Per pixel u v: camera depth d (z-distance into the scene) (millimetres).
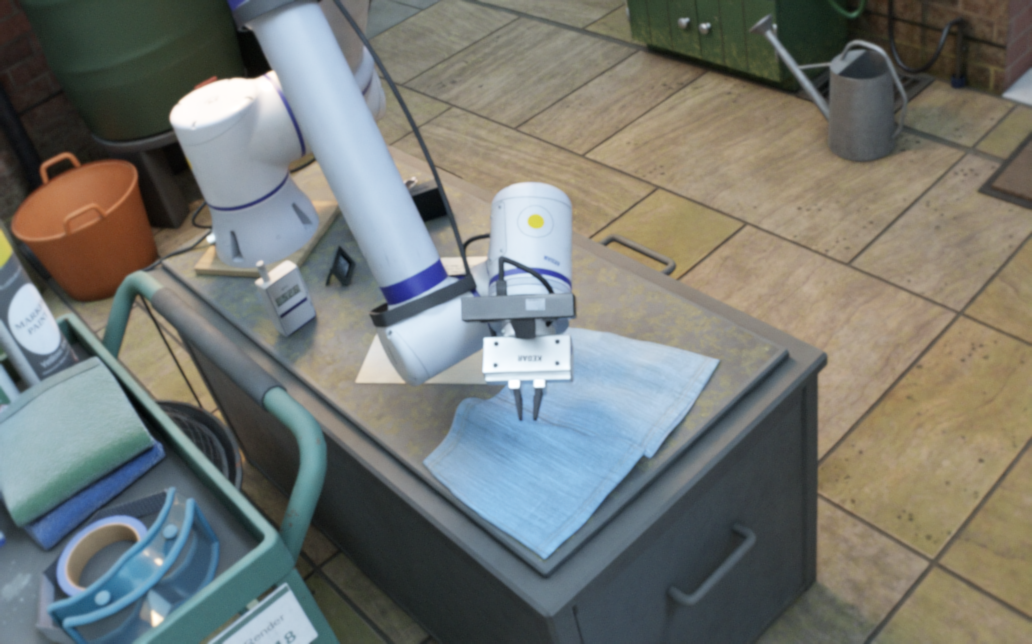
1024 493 1810
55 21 2669
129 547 953
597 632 1316
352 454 1470
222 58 2943
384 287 1290
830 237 2474
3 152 3152
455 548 1346
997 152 2599
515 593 1240
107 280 2880
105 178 3037
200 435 1801
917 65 2972
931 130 2730
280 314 1641
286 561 893
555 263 1203
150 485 1011
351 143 1232
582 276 1636
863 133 2627
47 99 3187
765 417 1368
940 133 2712
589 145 3009
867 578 1755
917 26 2893
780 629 1719
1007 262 2286
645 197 2762
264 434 1955
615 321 1539
